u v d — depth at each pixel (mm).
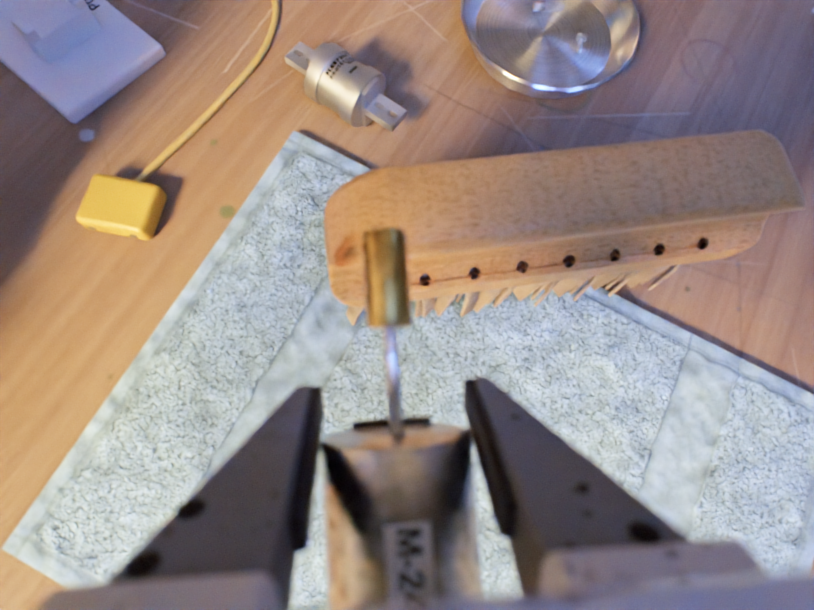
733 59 301
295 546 72
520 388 228
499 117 277
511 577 205
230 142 261
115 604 53
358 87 242
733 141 170
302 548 73
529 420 87
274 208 246
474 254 187
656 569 56
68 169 250
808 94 297
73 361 223
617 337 239
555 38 292
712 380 236
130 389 216
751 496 221
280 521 66
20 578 197
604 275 232
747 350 247
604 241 195
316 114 270
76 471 205
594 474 74
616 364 235
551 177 161
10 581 197
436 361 229
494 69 270
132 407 214
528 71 283
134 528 201
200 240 244
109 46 264
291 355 226
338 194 164
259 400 219
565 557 57
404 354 229
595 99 286
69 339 226
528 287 225
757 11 314
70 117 252
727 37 306
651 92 290
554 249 193
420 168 159
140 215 233
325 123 268
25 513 204
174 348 223
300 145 258
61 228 241
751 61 302
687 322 249
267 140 263
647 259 201
